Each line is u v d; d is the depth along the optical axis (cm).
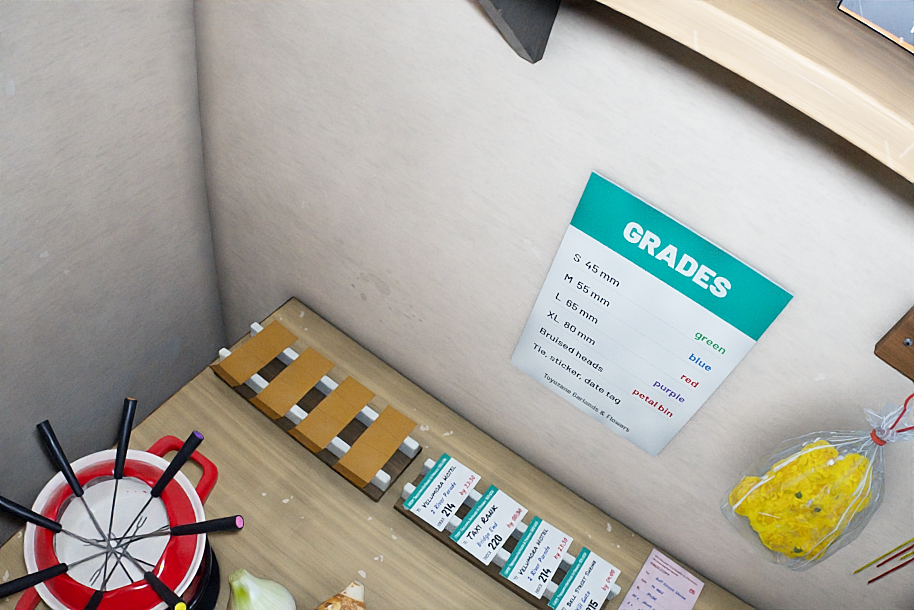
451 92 59.5
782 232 50.0
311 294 94.7
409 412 89.7
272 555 71.8
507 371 80.2
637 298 61.8
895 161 18.9
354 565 73.8
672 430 69.9
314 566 72.4
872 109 18.4
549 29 49.5
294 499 77.1
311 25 63.3
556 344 71.7
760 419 62.7
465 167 64.2
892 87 19.8
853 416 56.1
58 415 88.7
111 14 61.1
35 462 88.2
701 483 73.2
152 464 58.9
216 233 100.4
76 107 64.3
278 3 63.8
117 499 62.0
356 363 92.6
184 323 108.1
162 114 77.3
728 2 20.2
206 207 96.7
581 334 68.7
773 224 50.0
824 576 71.2
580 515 85.7
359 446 79.7
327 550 74.1
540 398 79.9
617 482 81.8
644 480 78.6
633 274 60.3
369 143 69.4
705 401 65.4
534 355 74.8
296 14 63.4
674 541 83.0
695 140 49.5
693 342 61.1
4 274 66.8
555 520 84.4
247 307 109.5
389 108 64.8
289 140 76.4
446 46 56.6
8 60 52.9
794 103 19.8
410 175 69.0
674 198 53.8
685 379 64.5
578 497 87.5
